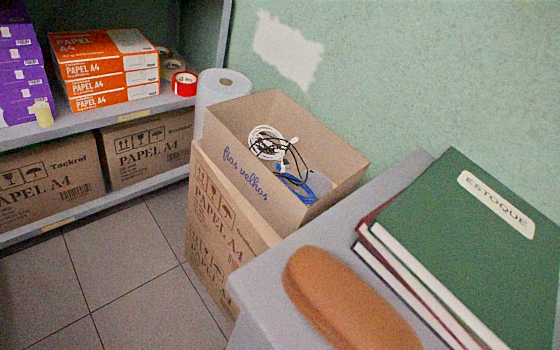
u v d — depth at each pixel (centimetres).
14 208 85.1
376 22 61.0
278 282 30.9
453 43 51.0
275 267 32.1
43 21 91.6
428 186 38.9
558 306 38.1
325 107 79.0
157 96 99.8
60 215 97.5
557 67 40.8
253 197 63.9
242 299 28.6
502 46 45.4
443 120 56.6
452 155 47.4
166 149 117.1
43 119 74.5
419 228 32.5
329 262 28.8
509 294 28.7
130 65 86.6
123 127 97.7
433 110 57.5
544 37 41.0
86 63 77.5
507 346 24.3
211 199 75.7
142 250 107.7
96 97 85.2
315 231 37.1
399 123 64.1
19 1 69.9
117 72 85.3
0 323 78.4
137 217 117.0
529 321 26.8
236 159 63.9
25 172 81.1
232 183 68.4
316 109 81.7
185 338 90.4
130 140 101.9
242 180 64.9
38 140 75.4
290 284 28.0
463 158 47.8
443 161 45.1
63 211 98.8
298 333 27.5
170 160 122.4
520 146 47.6
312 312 26.5
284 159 78.0
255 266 31.5
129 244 107.9
